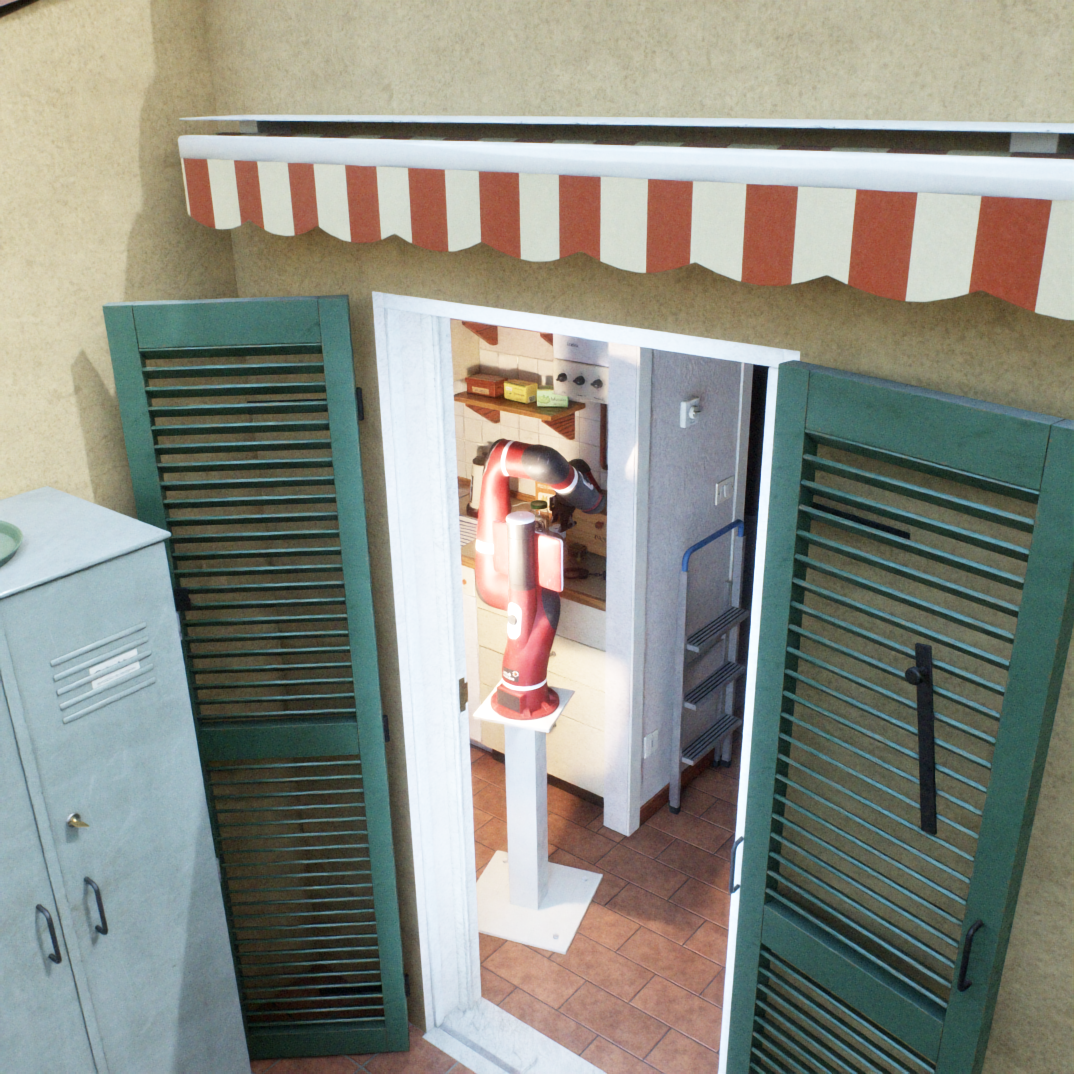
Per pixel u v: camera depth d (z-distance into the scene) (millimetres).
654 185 1608
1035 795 1586
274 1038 3079
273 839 3171
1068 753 1711
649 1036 3169
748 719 2130
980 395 1619
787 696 1883
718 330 1857
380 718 2684
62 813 2085
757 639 2056
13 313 2227
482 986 3358
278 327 2297
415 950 3085
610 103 1845
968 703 1605
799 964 2040
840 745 1819
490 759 4471
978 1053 1776
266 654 2620
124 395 2337
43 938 2118
